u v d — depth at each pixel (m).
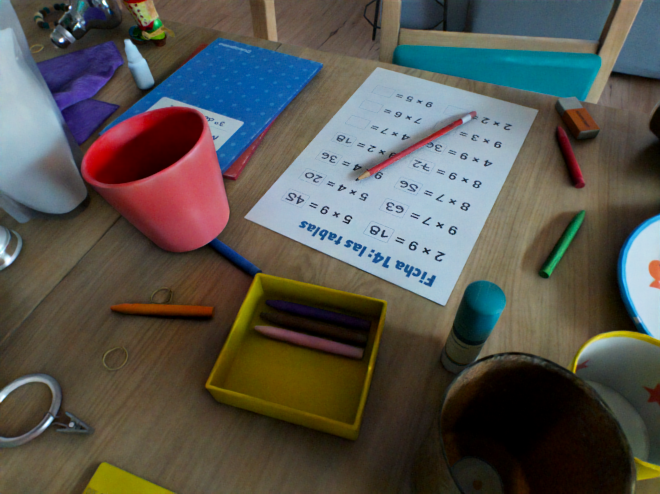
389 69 0.590
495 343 0.353
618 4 0.698
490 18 1.735
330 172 0.476
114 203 0.352
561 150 0.481
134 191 0.334
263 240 0.426
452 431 0.307
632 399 0.287
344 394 0.331
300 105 0.552
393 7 0.768
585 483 0.214
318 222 0.435
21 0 0.769
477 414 0.283
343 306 0.368
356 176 0.471
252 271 0.396
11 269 0.420
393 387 0.335
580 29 1.637
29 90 0.393
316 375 0.341
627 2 0.692
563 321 0.361
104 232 0.443
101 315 0.385
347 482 0.299
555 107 0.526
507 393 0.247
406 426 0.318
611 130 0.497
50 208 0.440
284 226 0.434
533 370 0.217
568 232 0.404
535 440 0.263
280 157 0.496
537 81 0.733
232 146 0.493
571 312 0.366
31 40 0.682
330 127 0.521
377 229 0.426
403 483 0.297
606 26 0.733
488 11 1.719
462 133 0.504
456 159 0.479
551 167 0.467
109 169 0.390
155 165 0.427
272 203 0.453
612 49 0.743
